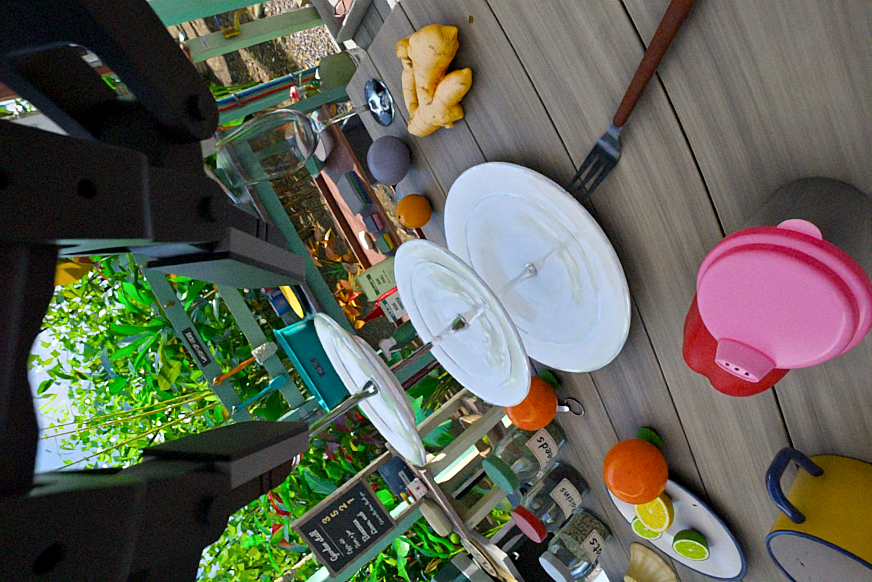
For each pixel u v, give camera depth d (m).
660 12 0.244
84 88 0.066
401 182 0.636
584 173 0.366
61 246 0.050
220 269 0.089
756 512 0.385
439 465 1.622
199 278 0.098
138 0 0.057
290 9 2.656
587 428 0.570
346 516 1.775
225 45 1.697
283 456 0.091
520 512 0.625
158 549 0.053
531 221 0.433
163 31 0.062
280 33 1.849
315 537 1.701
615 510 0.620
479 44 0.380
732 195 0.268
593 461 0.600
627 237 0.363
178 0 1.707
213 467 0.073
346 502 1.782
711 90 0.245
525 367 0.355
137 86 0.059
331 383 1.486
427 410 2.939
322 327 0.395
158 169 0.060
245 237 0.086
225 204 0.078
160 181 0.061
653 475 0.414
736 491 0.394
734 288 0.187
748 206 0.262
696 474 0.431
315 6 1.881
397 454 1.796
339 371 0.446
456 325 0.423
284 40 2.957
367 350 0.339
